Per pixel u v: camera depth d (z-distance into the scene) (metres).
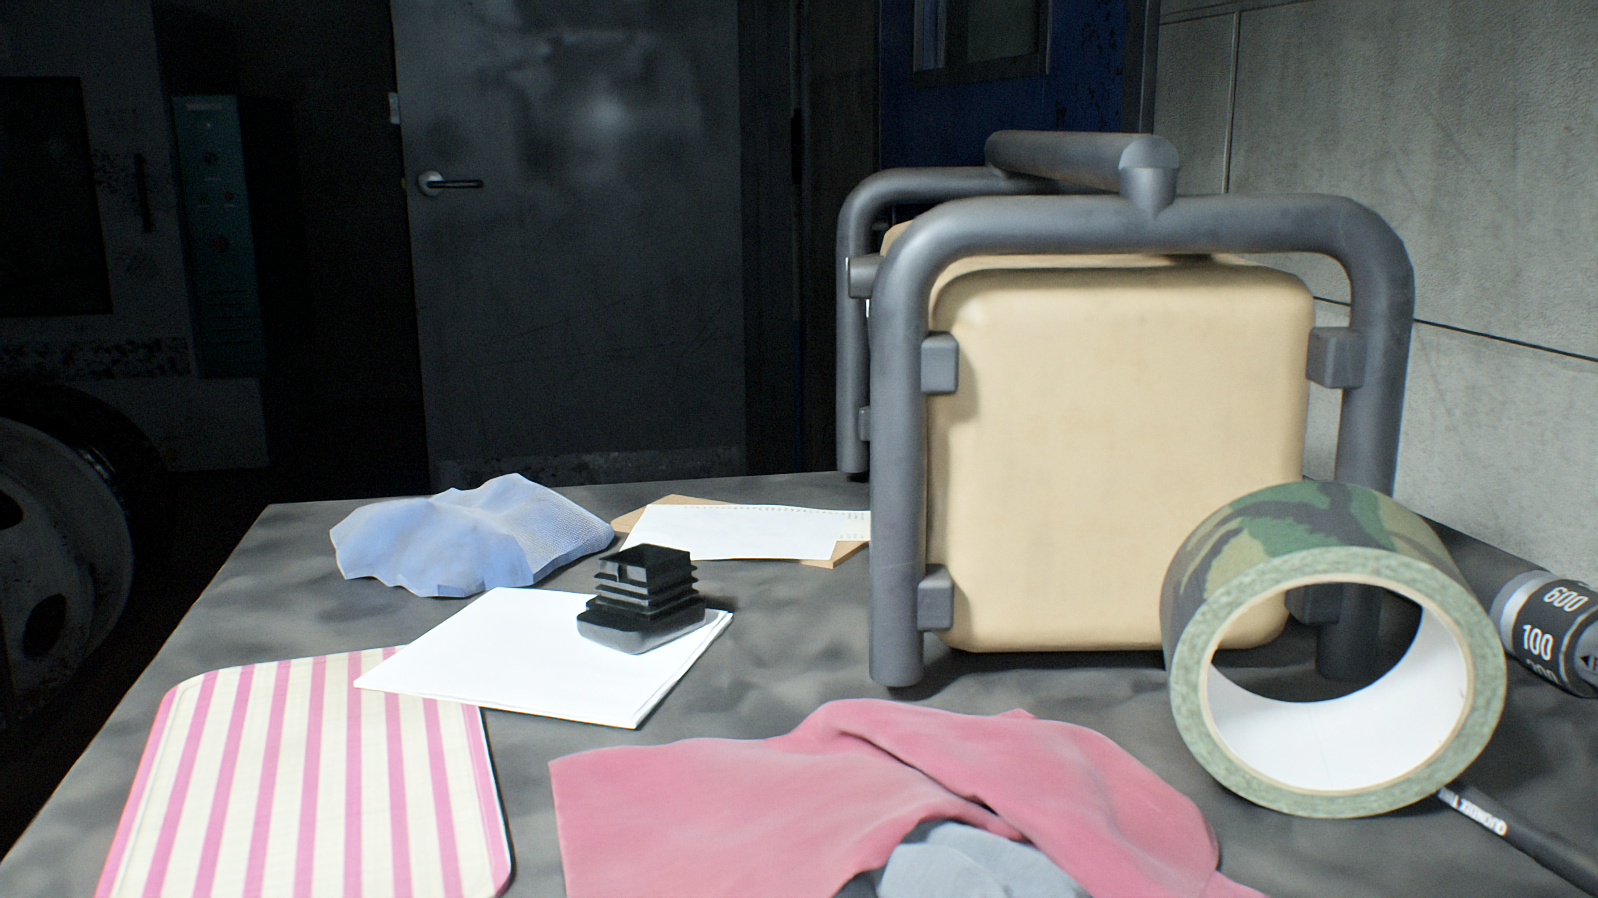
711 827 0.421
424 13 3.161
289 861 0.422
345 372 5.432
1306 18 0.863
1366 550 0.409
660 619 0.591
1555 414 0.665
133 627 2.995
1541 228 0.668
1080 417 0.521
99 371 4.112
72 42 3.875
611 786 0.448
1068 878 0.403
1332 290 0.851
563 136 3.280
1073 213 0.483
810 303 2.612
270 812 0.452
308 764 0.486
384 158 5.254
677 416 3.503
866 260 0.752
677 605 0.603
